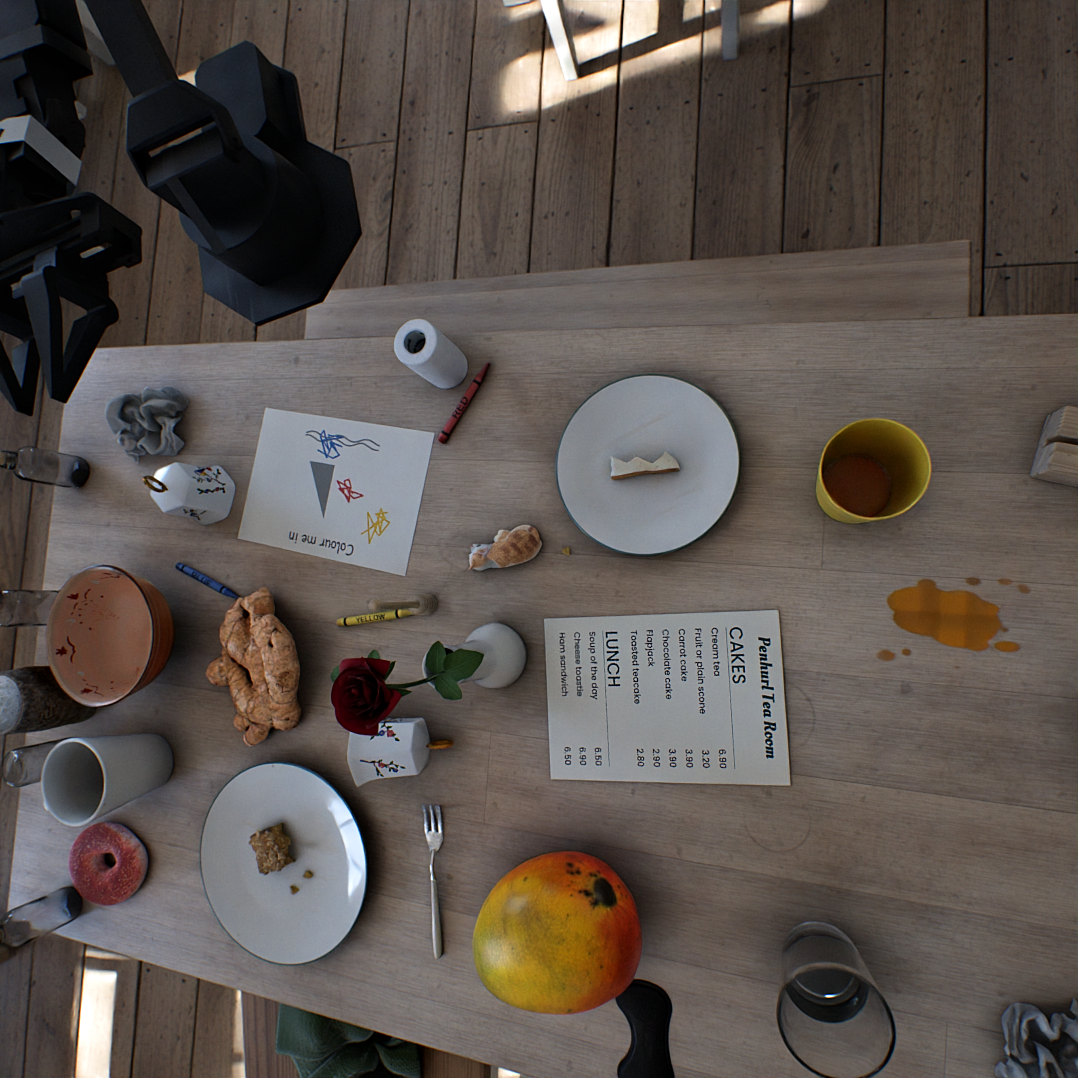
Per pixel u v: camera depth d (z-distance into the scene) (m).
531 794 0.640
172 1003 1.613
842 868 0.560
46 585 0.831
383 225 1.608
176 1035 1.604
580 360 0.658
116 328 1.822
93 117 1.909
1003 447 0.550
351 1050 0.951
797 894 0.569
